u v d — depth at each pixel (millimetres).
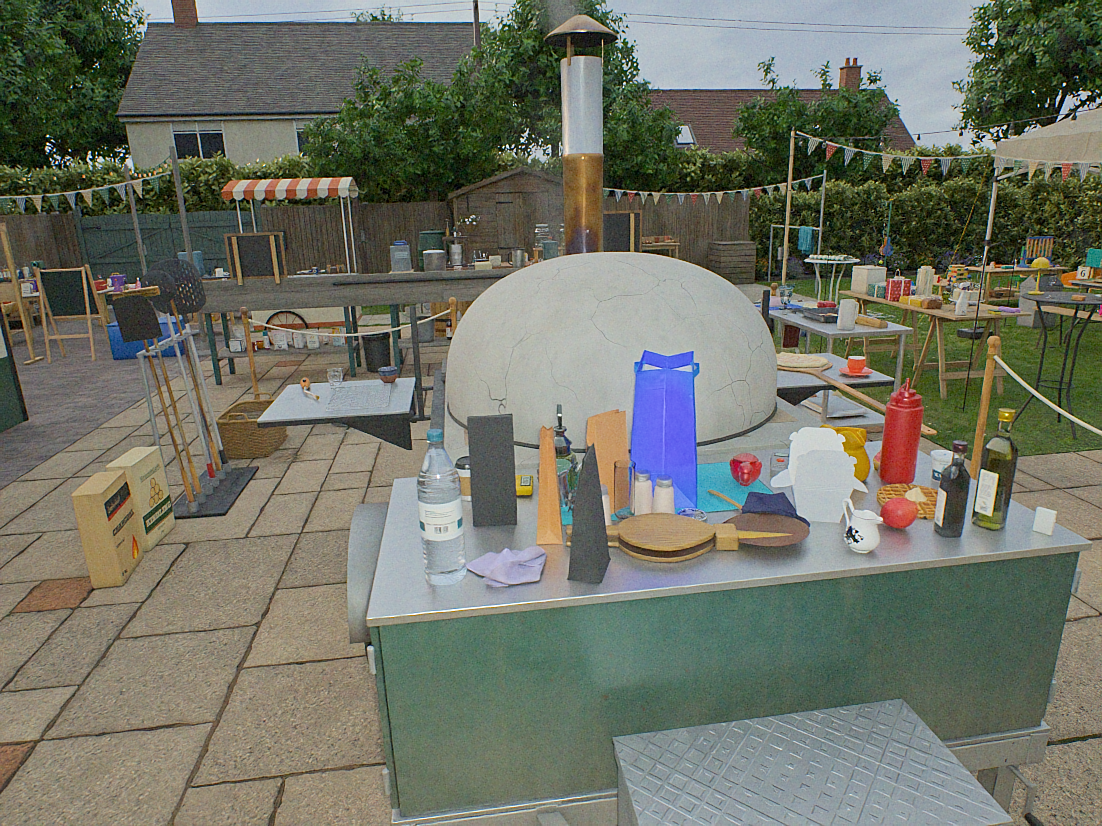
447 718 1414
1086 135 6814
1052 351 7717
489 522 1674
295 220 13497
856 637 1506
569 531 1552
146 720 2479
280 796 2148
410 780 1444
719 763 1323
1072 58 21386
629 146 16405
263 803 2120
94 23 27750
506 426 1637
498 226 12235
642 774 1303
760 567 1454
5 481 4763
